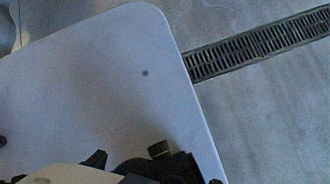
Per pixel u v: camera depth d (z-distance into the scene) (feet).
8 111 0.796
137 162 0.465
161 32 0.775
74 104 0.759
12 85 0.822
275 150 2.806
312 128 2.789
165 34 0.770
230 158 2.876
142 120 0.709
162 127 0.695
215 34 3.332
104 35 0.807
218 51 3.332
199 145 0.664
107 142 0.709
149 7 0.807
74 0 3.915
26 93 0.802
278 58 3.096
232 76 3.139
